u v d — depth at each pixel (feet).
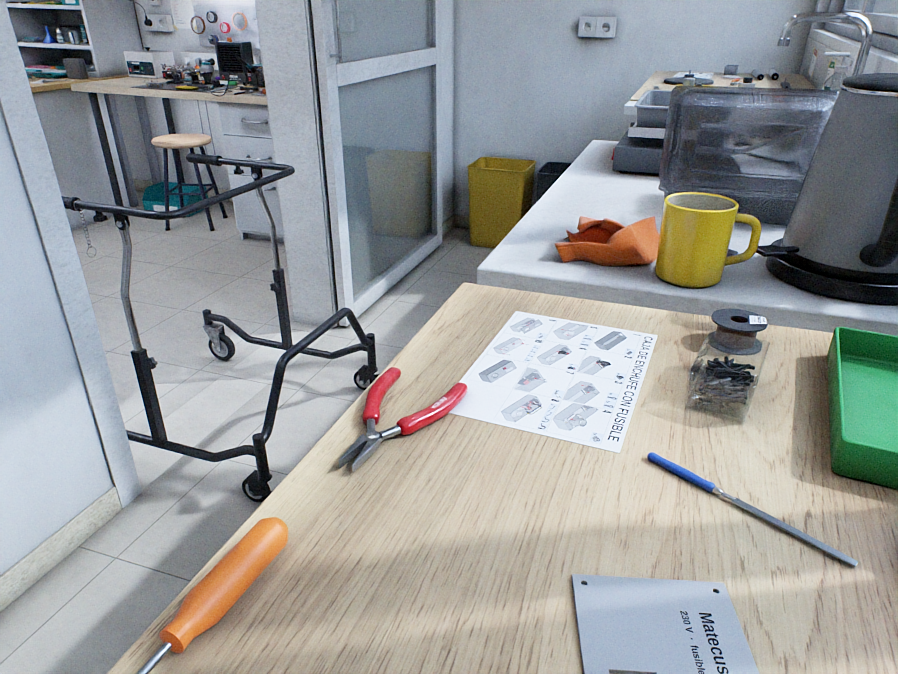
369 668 1.100
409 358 2.038
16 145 4.296
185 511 5.642
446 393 1.793
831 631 1.172
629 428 1.712
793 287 2.550
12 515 4.727
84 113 12.161
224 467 6.165
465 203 12.377
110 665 4.364
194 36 12.776
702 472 1.555
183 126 13.742
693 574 1.281
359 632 1.161
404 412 1.773
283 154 7.879
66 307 4.826
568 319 2.291
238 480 6.000
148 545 5.297
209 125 13.316
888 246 2.172
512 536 1.367
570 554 1.324
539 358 2.038
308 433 6.646
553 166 11.405
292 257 8.487
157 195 13.605
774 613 1.204
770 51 9.768
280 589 1.244
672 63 10.249
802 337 2.176
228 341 7.814
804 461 1.596
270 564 1.298
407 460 1.589
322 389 7.392
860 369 1.971
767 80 8.754
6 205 4.322
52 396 4.868
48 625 4.640
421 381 1.916
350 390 7.375
